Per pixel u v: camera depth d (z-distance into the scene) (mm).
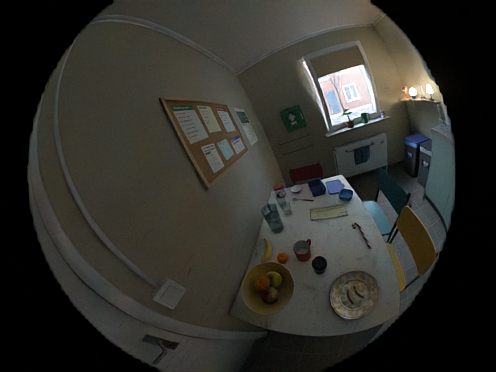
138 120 300
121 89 240
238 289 453
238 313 323
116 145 232
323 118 1392
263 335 401
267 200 1103
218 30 606
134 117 287
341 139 1389
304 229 620
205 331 209
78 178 130
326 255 411
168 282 217
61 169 87
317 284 318
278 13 501
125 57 227
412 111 531
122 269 158
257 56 1223
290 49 1072
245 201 758
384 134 962
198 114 567
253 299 348
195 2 262
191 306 248
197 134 529
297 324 203
